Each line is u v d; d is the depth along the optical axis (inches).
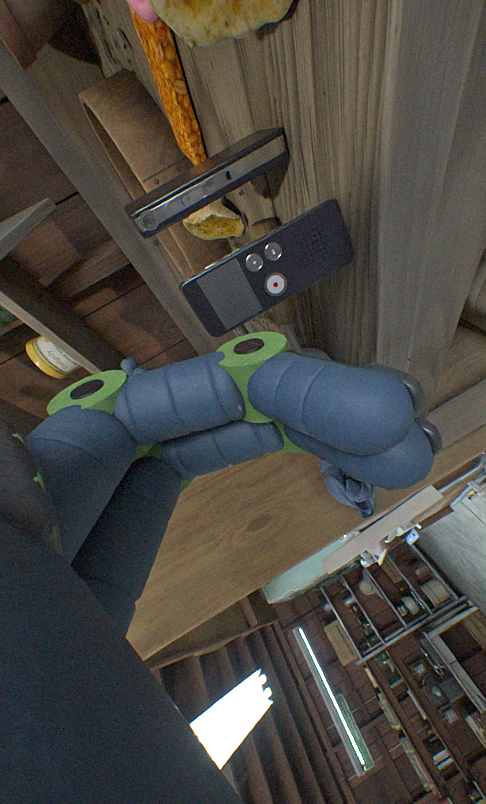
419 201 5.69
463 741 144.33
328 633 163.47
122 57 13.54
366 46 4.19
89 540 1.97
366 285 7.28
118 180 21.57
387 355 9.14
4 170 22.15
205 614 29.60
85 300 30.34
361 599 181.71
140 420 2.11
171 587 32.03
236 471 37.60
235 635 87.22
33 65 17.09
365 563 90.12
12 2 13.03
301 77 5.40
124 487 2.31
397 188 5.29
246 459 2.70
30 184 23.12
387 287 6.99
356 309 8.39
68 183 23.91
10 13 13.12
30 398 35.31
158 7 4.79
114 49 13.90
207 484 37.82
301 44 5.05
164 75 9.14
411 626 168.80
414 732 146.80
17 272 21.68
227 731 66.89
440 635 163.81
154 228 6.66
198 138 10.58
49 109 18.24
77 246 26.91
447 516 108.68
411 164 5.10
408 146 4.86
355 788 146.39
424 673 154.64
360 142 5.06
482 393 28.27
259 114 7.03
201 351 35.69
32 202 23.81
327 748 152.61
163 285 28.20
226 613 93.51
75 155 19.87
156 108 12.86
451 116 4.85
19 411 30.90
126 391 2.16
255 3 4.77
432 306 10.32
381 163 4.94
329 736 156.43
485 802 128.08
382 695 150.18
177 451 2.62
